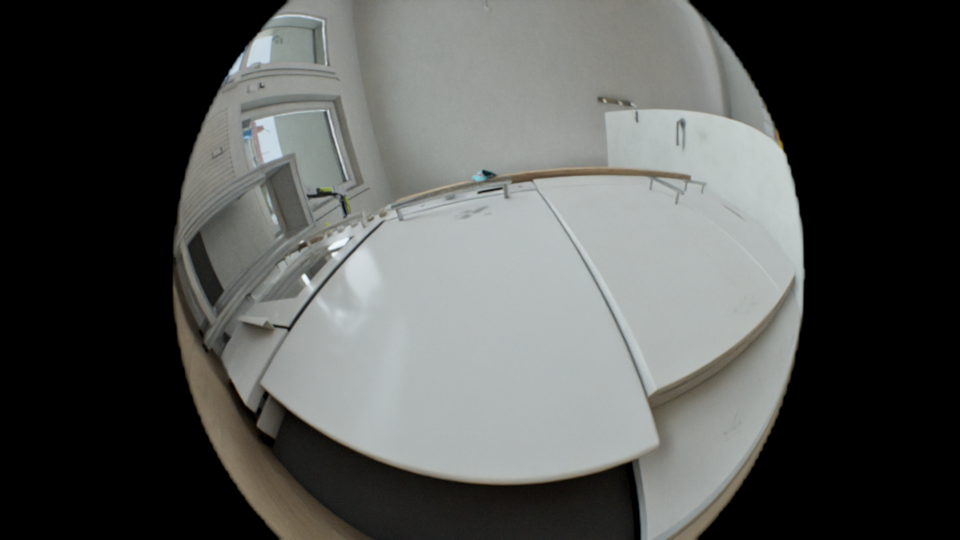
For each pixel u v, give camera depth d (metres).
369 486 0.134
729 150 0.294
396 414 0.143
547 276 0.256
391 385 0.168
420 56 1.483
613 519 0.079
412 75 1.623
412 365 0.185
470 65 1.588
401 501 0.125
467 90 1.773
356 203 1.790
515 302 0.231
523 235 0.358
